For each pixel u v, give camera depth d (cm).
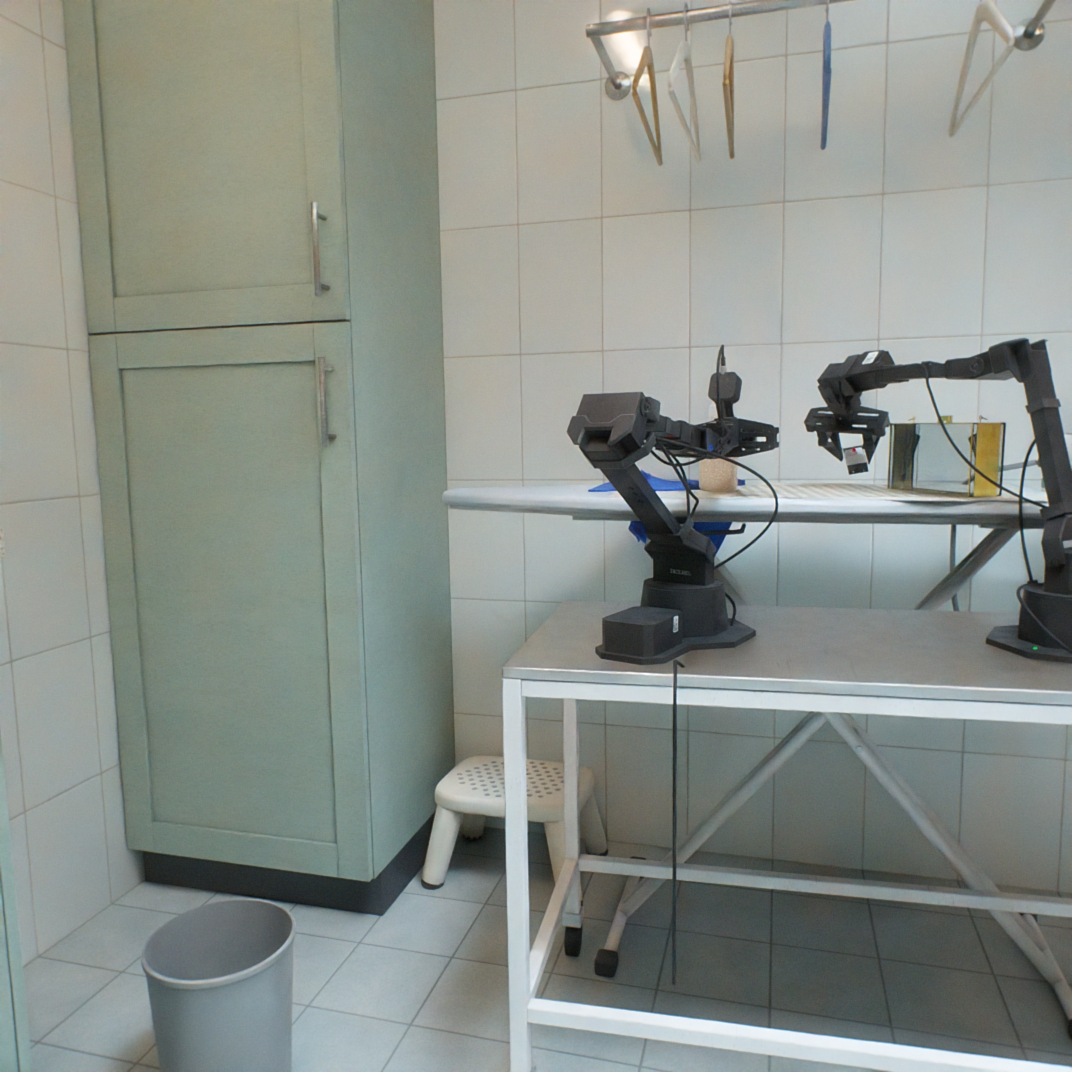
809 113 185.3
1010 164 176.4
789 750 166.8
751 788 169.7
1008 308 179.6
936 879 196.6
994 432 140.4
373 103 175.1
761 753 204.6
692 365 198.2
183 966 138.2
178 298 175.2
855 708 109.8
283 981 129.8
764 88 187.1
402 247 189.6
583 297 203.0
